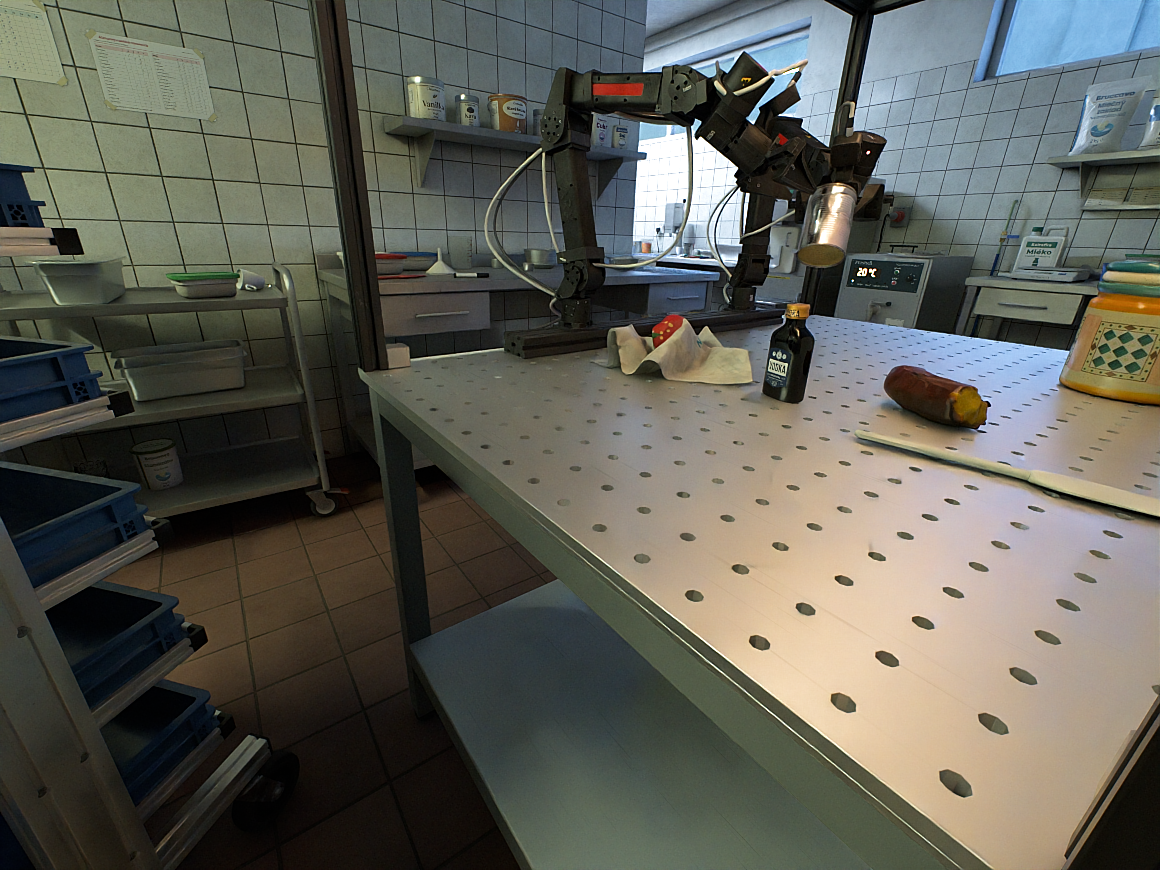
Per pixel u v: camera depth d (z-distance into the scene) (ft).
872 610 1.081
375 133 6.941
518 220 8.561
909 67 10.944
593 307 10.069
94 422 1.903
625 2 8.463
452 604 4.939
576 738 2.829
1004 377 3.030
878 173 11.811
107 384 5.905
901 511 1.483
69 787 1.840
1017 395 2.671
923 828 0.702
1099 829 0.546
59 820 1.840
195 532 5.980
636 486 1.589
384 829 3.071
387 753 3.517
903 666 0.940
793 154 2.381
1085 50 14.810
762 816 2.471
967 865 0.663
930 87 10.701
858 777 0.769
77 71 5.219
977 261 10.637
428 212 7.671
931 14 10.463
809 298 5.265
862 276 10.368
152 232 5.934
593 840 2.355
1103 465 1.836
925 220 11.242
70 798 1.847
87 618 2.514
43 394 1.796
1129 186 8.734
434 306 5.949
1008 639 1.011
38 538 1.828
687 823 2.433
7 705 1.637
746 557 1.249
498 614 3.732
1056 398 2.637
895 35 11.034
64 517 1.890
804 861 2.297
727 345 3.725
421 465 6.516
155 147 5.730
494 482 1.646
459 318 6.178
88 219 5.599
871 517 1.446
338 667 4.195
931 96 10.718
